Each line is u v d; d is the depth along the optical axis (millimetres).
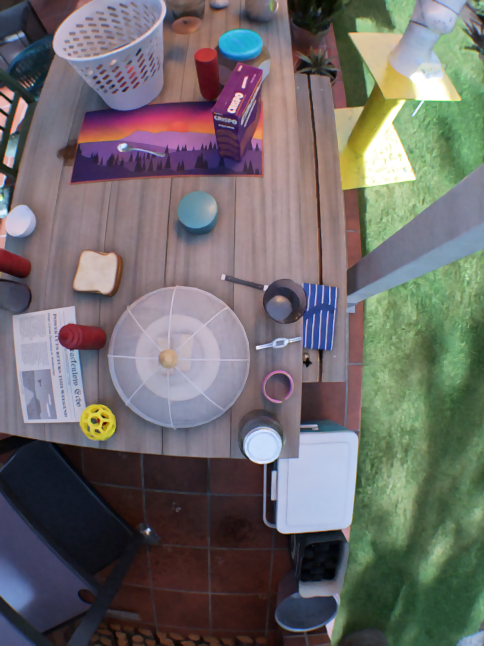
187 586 1545
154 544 1569
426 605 1504
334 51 1786
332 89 1761
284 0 1000
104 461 1605
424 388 1625
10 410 887
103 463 1605
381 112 1321
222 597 1538
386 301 1661
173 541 1569
